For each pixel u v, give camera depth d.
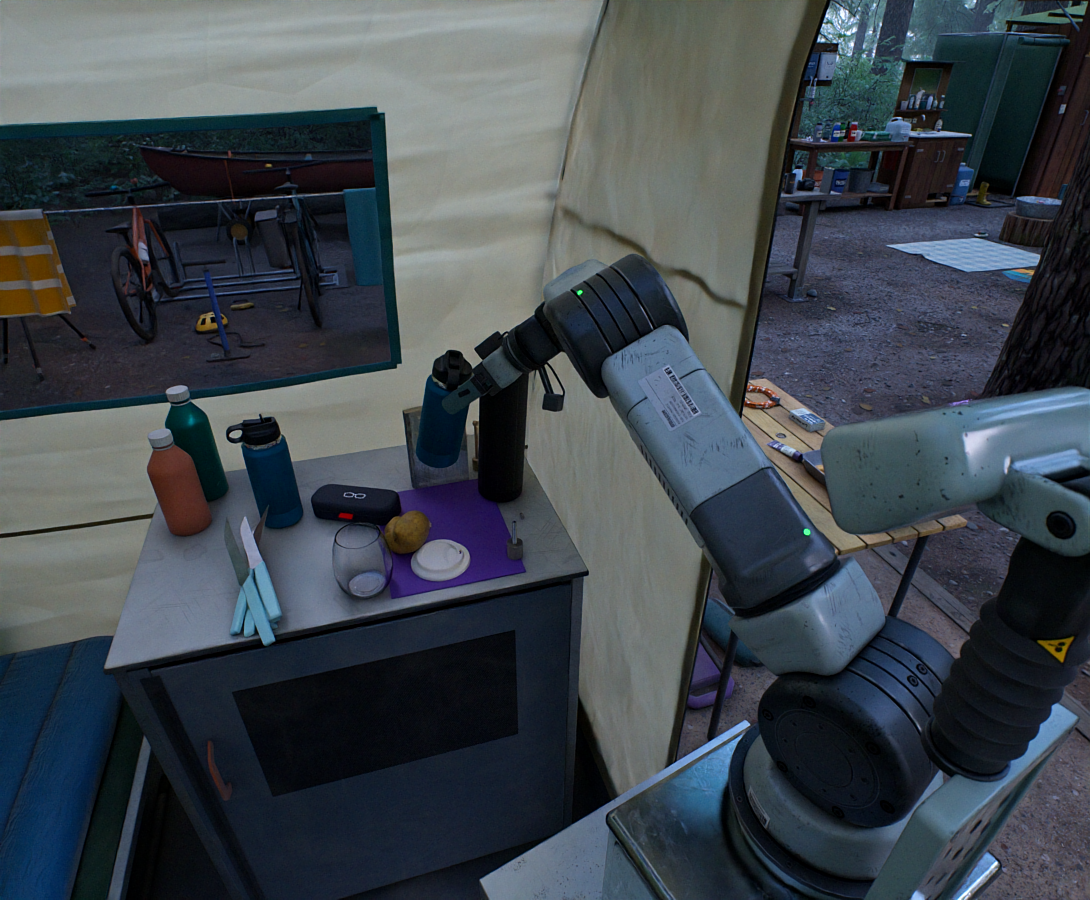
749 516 0.482
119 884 1.061
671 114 0.771
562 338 0.551
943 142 7.710
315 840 1.214
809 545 0.467
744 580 0.472
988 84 7.846
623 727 1.301
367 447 1.525
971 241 6.608
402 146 1.013
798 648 0.456
